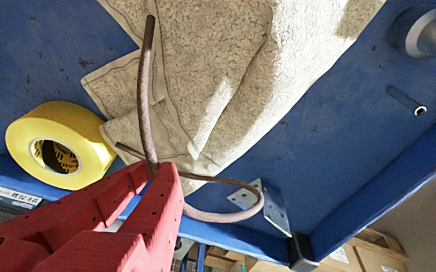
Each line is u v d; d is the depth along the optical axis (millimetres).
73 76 190
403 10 149
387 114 191
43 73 190
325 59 141
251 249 270
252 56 122
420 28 133
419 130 198
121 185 102
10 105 210
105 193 93
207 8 122
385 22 153
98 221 93
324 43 127
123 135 200
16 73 192
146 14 154
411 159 200
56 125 181
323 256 258
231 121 166
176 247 1568
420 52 140
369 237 1591
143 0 151
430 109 186
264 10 106
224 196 263
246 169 237
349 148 213
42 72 190
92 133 196
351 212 241
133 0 151
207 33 125
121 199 103
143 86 112
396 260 1500
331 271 1290
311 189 247
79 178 215
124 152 215
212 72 129
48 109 190
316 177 237
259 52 117
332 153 218
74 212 82
